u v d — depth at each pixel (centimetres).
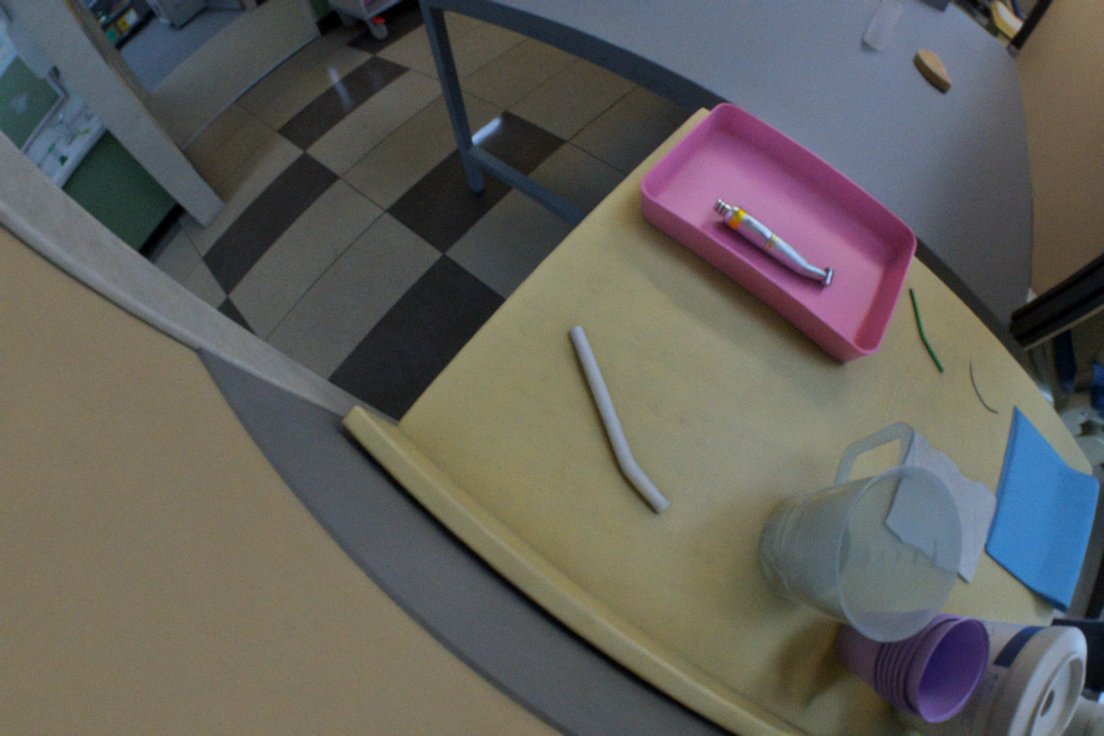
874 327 32.9
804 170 38.5
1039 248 45.3
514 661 14.3
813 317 31.7
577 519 30.7
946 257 45.8
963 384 33.7
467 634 13.9
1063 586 23.9
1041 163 50.4
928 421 32.6
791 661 27.0
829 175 36.9
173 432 9.4
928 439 32.1
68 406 5.4
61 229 7.8
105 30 206.9
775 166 40.2
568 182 141.8
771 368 34.1
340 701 6.5
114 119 76.2
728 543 30.1
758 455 32.0
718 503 31.0
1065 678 11.9
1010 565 27.6
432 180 142.7
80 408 5.9
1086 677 41.7
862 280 36.4
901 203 48.2
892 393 33.4
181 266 135.3
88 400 6.3
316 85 165.3
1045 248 43.4
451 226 136.5
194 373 13.7
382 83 162.2
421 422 32.7
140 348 10.6
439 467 31.4
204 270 134.1
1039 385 97.5
